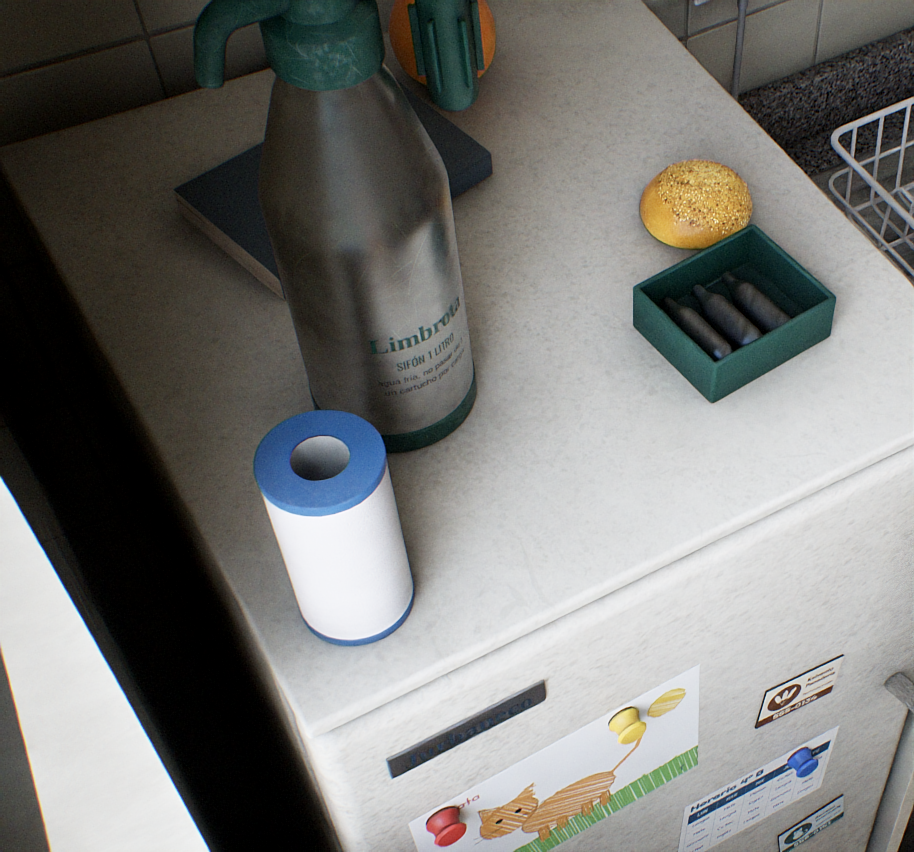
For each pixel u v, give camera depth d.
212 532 0.839
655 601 0.861
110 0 1.032
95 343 0.950
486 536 0.843
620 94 1.085
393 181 0.735
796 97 1.440
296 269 0.770
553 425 0.894
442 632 0.803
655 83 1.094
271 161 0.737
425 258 0.774
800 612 0.984
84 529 1.370
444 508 0.854
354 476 0.709
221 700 1.675
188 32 1.077
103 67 1.063
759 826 1.248
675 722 1.000
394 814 0.874
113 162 1.021
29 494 0.684
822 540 0.924
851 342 0.943
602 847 1.090
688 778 1.086
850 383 0.922
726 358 0.884
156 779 0.696
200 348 0.923
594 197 1.018
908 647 1.138
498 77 1.092
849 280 0.976
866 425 0.901
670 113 1.074
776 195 1.025
